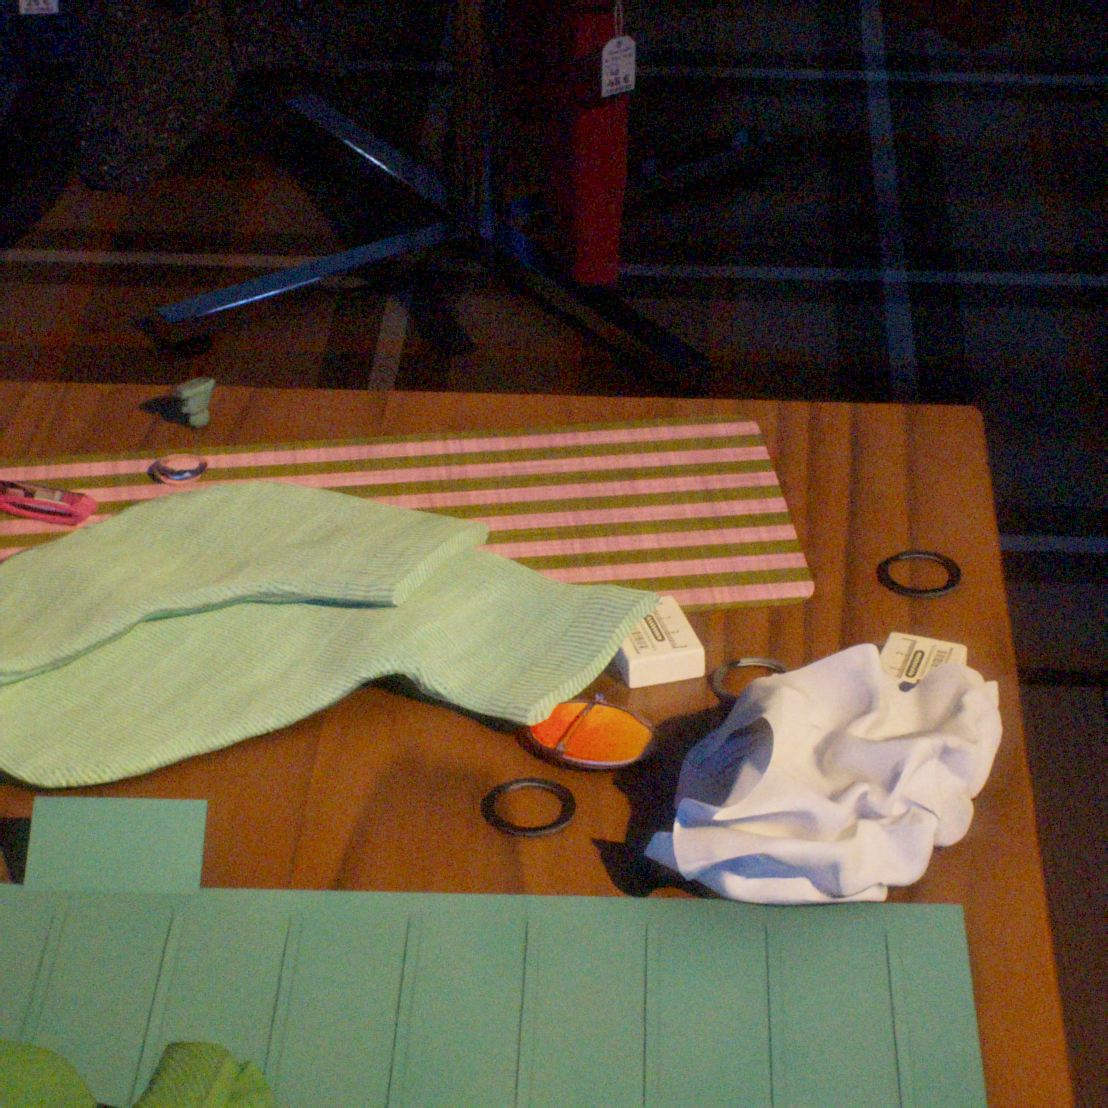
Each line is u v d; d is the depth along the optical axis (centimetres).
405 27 356.9
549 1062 94.1
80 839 102.2
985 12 258.3
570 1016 96.0
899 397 282.0
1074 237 310.0
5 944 99.0
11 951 98.7
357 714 110.6
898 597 117.1
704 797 102.3
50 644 111.2
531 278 295.7
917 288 300.5
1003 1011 96.7
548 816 105.4
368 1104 92.6
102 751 107.3
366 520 119.8
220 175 322.8
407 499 123.0
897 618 115.8
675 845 99.4
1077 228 311.7
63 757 106.9
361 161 318.2
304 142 328.5
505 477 124.4
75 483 124.1
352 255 297.6
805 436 127.5
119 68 244.7
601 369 286.6
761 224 312.6
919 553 119.2
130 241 309.6
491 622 114.0
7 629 113.2
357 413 129.2
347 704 111.1
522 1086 93.1
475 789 106.7
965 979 97.4
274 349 290.1
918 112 336.2
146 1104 82.6
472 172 299.1
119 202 317.2
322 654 112.0
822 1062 94.1
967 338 291.7
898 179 321.6
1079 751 235.8
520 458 125.7
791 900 100.1
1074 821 228.2
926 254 306.8
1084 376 285.3
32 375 285.8
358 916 100.2
